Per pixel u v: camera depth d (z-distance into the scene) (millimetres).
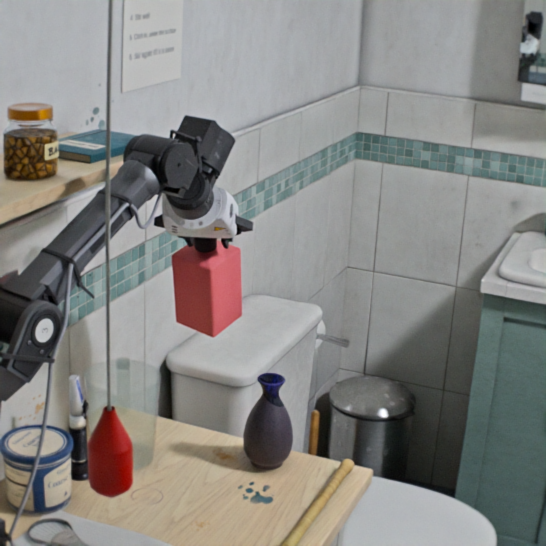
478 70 2722
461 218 2855
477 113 2749
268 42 2219
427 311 2979
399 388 2920
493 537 2084
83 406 1495
